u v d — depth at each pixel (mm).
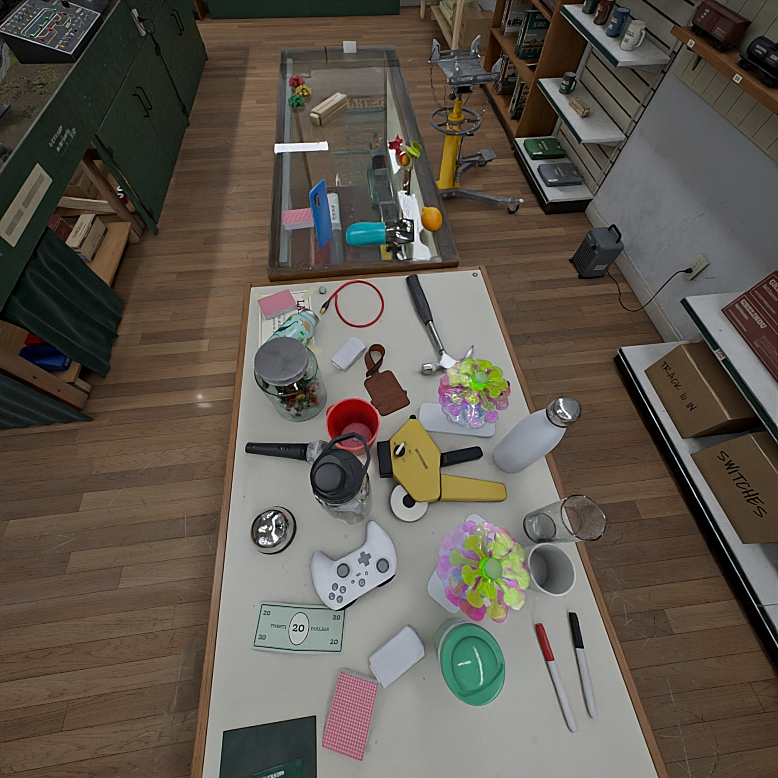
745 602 1364
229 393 1804
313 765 491
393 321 879
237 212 2513
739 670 1279
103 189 2066
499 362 822
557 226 2472
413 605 585
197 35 3464
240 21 4243
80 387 1750
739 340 1380
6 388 1377
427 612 580
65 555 1436
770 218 1455
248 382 789
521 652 556
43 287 1515
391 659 534
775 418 1218
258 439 724
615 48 1848
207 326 2012
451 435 732
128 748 1164
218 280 2189
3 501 1537
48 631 1314
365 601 587
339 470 436
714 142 1642
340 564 570
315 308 897
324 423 742
